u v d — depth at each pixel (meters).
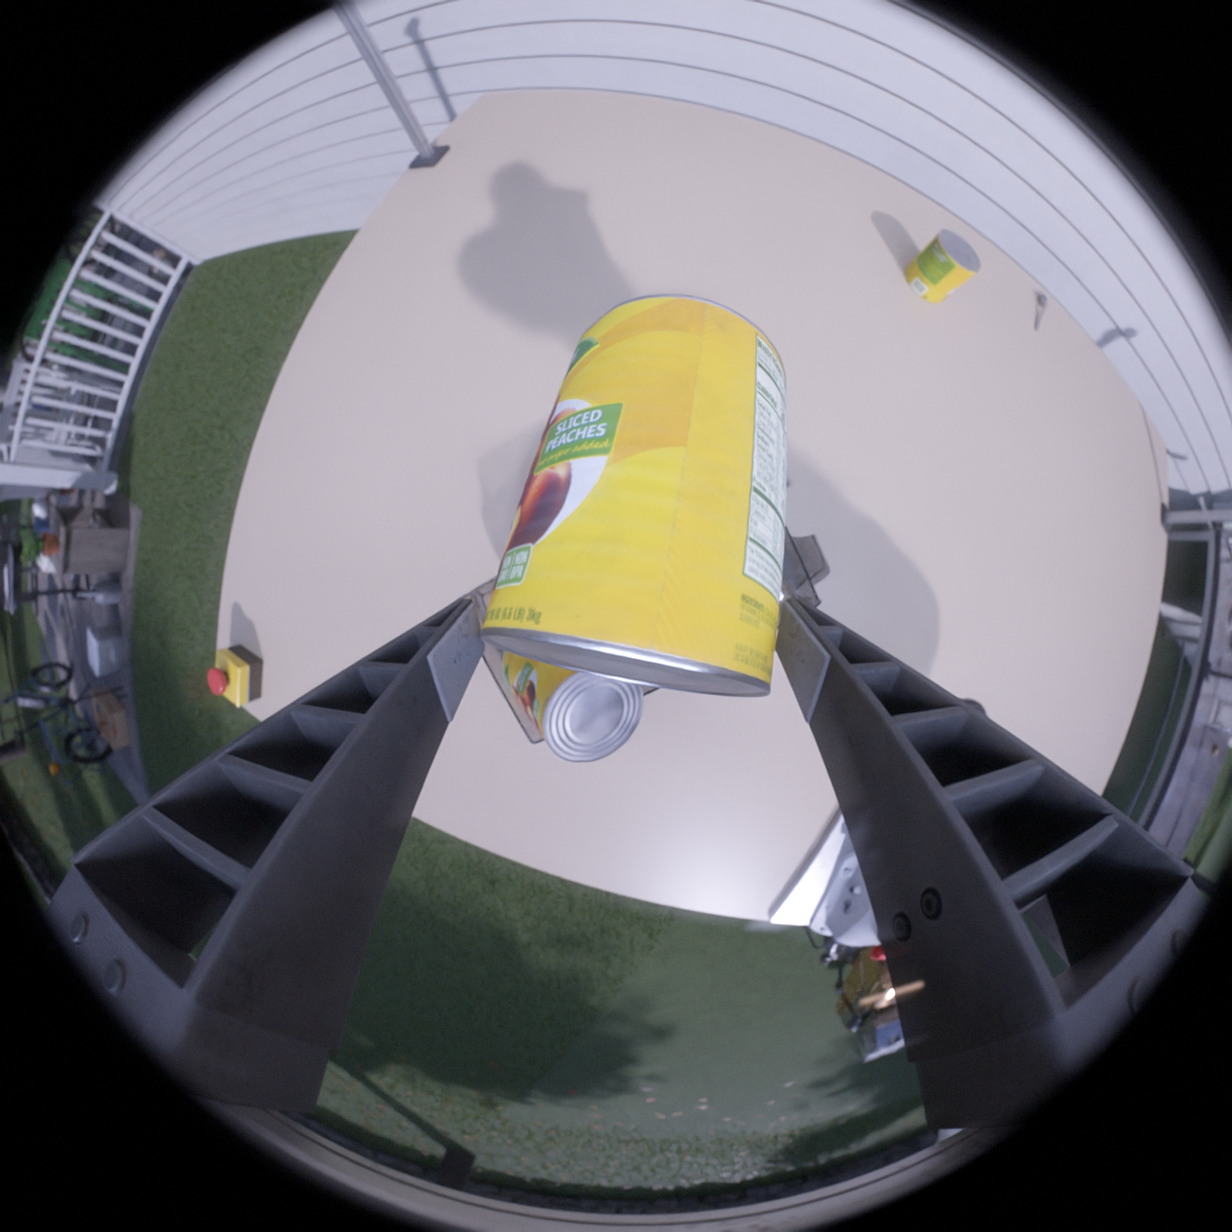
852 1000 1.005
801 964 1.270
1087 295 0.343
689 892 0.474
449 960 1.326
